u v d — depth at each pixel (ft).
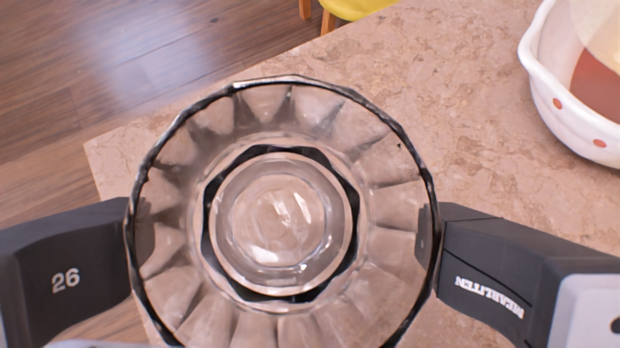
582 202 0.981
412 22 1.257
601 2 1.035
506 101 1.115
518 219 0.974
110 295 0.375
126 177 1.093
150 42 4.898
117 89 4.629
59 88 4.692
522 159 1.039
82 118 4.487
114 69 4.756
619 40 1.082
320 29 4.803
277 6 5.008
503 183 1.015
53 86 4.711
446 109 1.117
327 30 4.244
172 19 5.036
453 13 1.262
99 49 4.907
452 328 0.882
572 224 0.960
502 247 0.355
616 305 0.209
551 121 0.940
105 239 0.362
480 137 1.074
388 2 3.533
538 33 0.935
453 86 1.147
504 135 1.071
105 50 4.893
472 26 1.235
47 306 0.334
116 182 1.089
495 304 0.367
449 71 1.170
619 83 1.086
